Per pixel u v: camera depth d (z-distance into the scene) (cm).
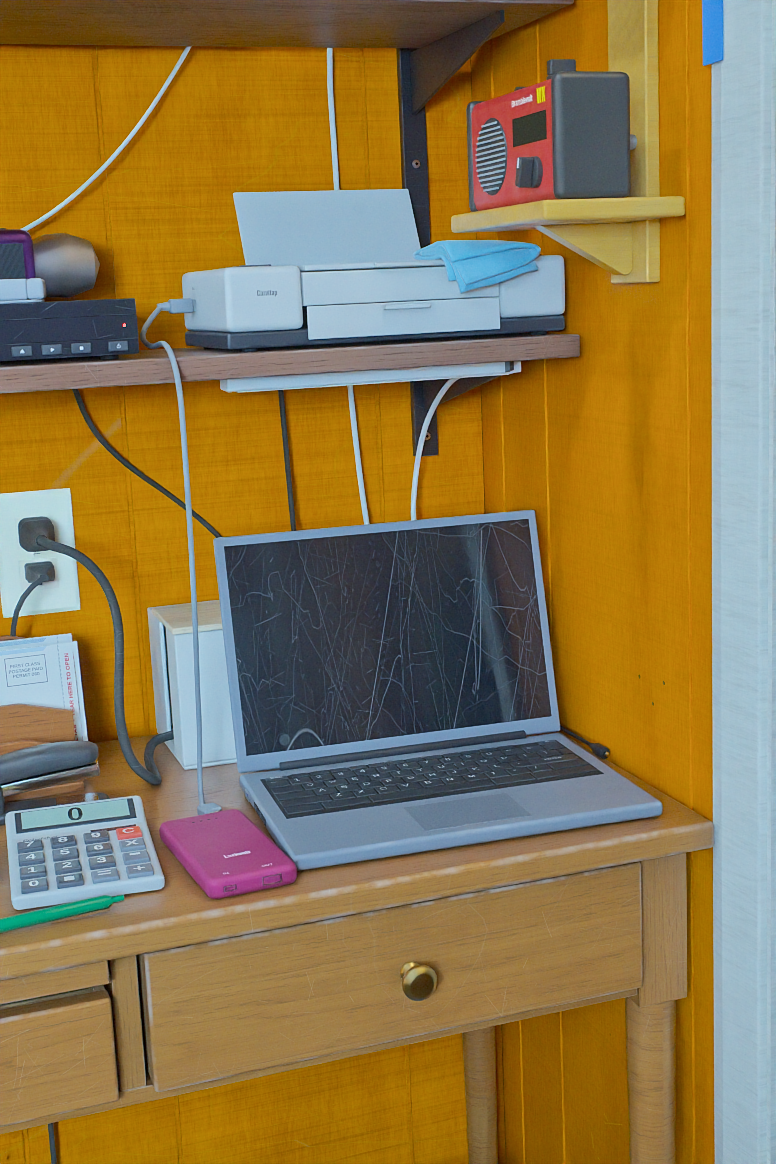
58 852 107.5
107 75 132.6
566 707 138.3
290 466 144.2
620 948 112.0
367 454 146.6
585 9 121.0
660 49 110.8
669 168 111.3
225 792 123.6
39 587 137.5
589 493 129.2
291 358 116.8
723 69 101.1
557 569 136.9
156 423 139.2
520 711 130.5
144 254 136.2
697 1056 121.7
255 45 132.4
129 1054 102.0
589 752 129.8
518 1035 158.2
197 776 123.0
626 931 111.9
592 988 111.8
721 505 106.9
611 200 105.4
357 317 119.3
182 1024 101.2
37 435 135.7
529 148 108.3
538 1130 155.8
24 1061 97.9
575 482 131.6
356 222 137.1
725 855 111.7
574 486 131.8
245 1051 103.1
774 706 106.0
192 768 130.0
